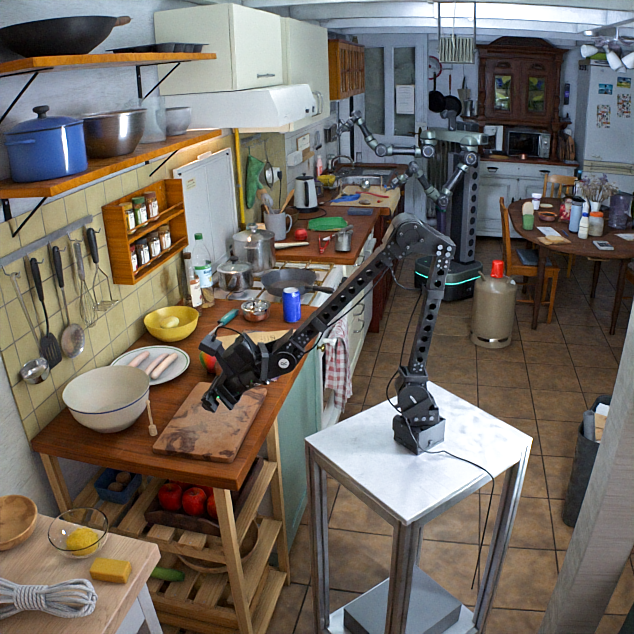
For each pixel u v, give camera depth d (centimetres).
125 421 147.4
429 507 119.7
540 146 561.7
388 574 212.7
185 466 138.2
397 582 125.8
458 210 451.5
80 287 168.5
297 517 216.6
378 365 367.3
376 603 172.4
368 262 121.4
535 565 210.0
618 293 377.9
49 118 122.6
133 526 155.5
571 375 343.9
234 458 140.9
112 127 144.6
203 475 135.5
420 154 440.5
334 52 377.5
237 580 150.9
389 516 121.5
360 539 231.2
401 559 121.7
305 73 287.1
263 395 164.7
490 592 162.4
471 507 244.7
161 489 160.5
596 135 517.5
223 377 134.4
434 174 638.7
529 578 204.2
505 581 204.2
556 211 427.1
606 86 494.6
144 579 113.1
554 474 260.2
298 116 225.5
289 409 196.8
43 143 119.9
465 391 334.2
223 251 272.4
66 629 96.7
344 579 211.5
